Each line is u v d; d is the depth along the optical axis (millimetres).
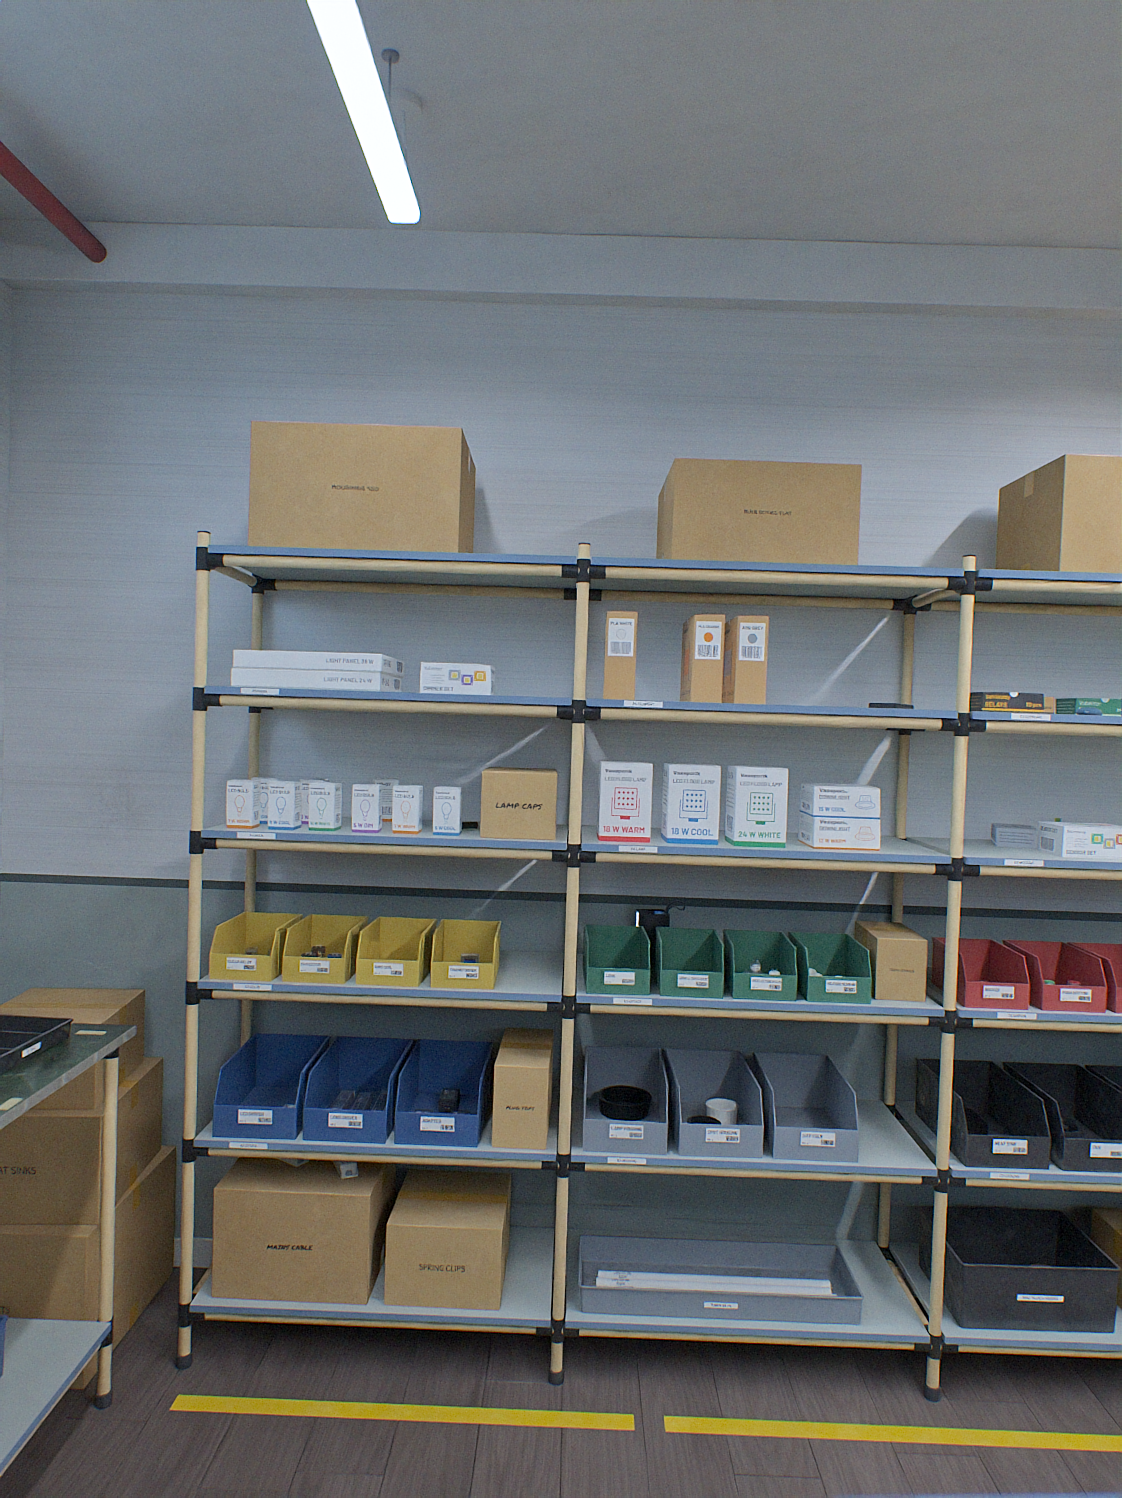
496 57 1977
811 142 2226
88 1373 2319
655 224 2610
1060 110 2084
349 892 2800
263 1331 2540
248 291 2732
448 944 2587
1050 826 2435
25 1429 1891
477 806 2788
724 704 2317
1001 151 2235
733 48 1928
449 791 2393
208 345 2766
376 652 2781
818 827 2378
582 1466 2113
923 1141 2537
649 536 2761
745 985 2354
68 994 2627
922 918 2777
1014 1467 2153
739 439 2750
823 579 2314
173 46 1977
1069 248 2655
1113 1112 2493
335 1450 2135
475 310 2752
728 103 2097
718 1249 2619
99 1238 2350
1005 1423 2290
